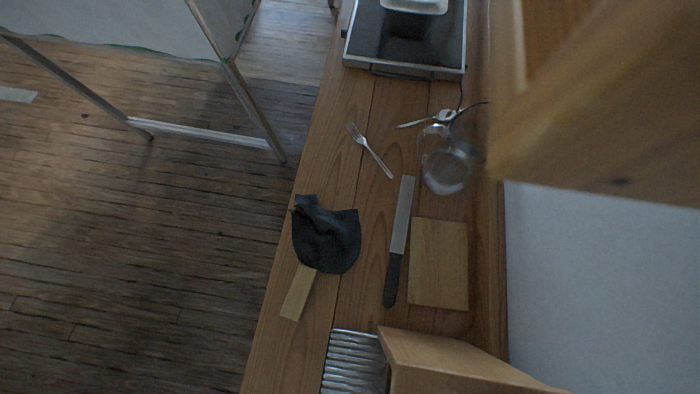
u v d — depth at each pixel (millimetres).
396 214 634
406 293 581
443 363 328
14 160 1660
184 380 1279
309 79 1897
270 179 1635
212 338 1341
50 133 1727
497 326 498
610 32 69
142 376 1283
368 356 524
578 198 380
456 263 588
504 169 119
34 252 1473
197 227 1530
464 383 276
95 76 1886
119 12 752
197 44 809
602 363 307
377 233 625
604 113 77
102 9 757
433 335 541
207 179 1630
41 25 860
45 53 1951
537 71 117
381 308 570
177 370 1293
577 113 79
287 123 1772
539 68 118
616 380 288
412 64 735
